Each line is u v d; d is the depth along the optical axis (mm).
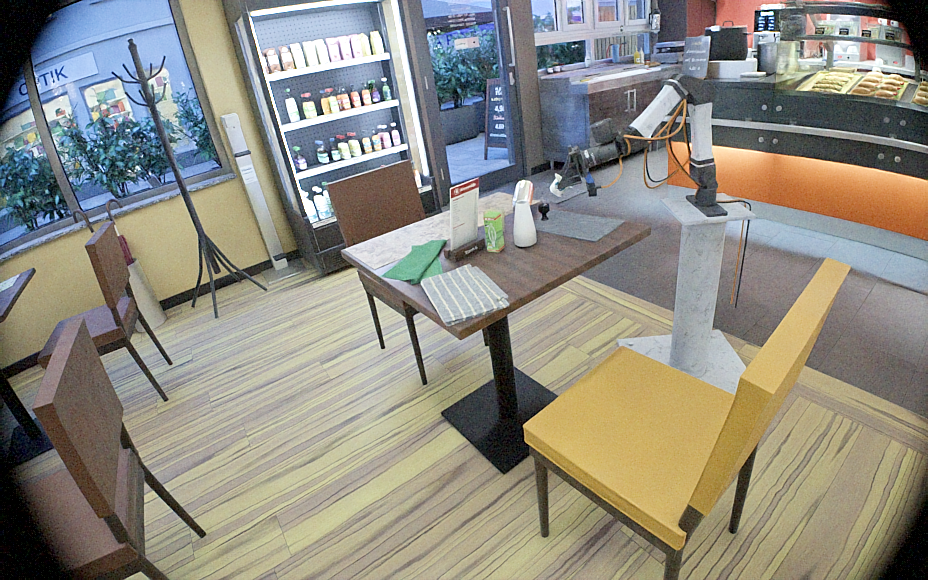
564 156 4468
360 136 3370
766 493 1228
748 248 2585
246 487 1540
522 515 1315
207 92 2814
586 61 4692
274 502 1469
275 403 1950
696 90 1217
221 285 3210
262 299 2934
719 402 1003
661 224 3076
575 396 1098
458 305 983
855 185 2344
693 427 953
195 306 2999
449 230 1452
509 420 1653
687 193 3348
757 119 2580
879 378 1513
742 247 2607
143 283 2703
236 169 3032
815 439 1353
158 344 2281
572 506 1316
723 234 1420
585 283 2501
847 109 2139
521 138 4457
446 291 1049
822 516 1119
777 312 1993
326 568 1235
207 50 2678
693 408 1002
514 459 1492
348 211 1900
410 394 1882
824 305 632
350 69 3160
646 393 1069
